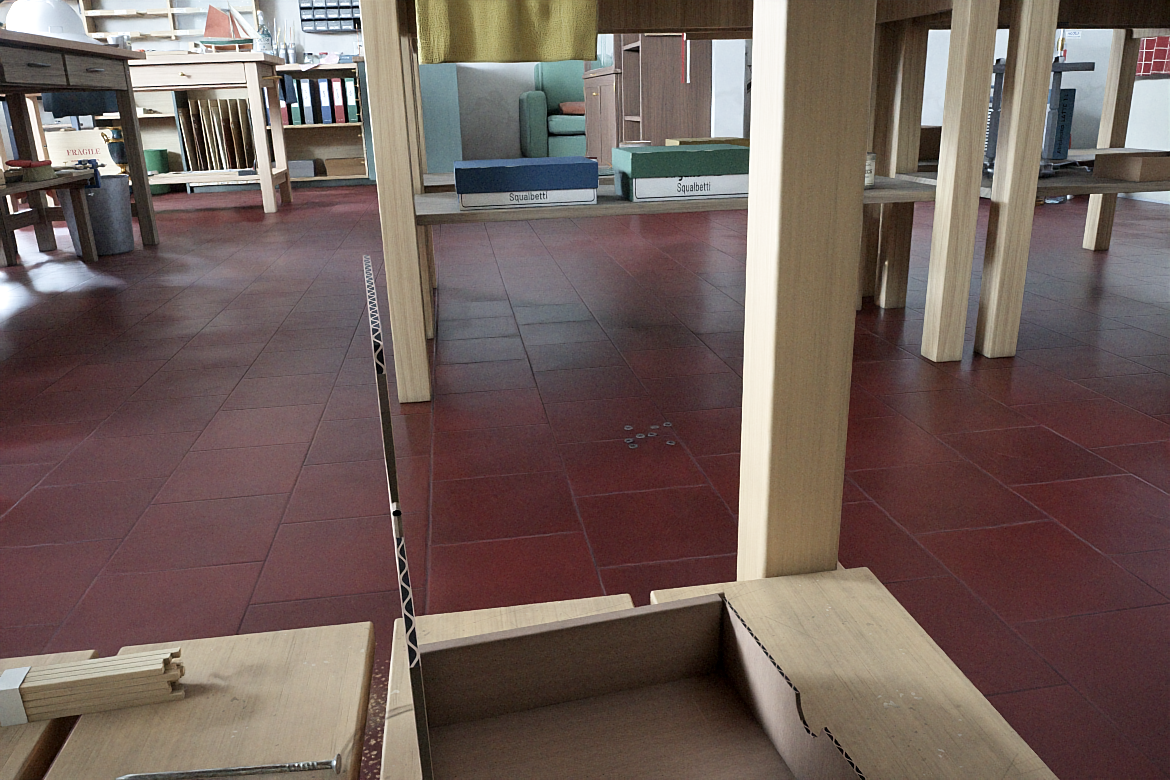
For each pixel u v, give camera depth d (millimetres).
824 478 516
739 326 2078
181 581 1021
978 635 875
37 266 3237
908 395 1574
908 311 2173
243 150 6152
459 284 2656
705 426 1456
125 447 1439
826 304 482
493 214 1589
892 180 1928
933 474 1247
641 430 1447
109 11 5688
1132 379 1623
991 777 368
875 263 2315
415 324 1569
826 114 449
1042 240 3134
